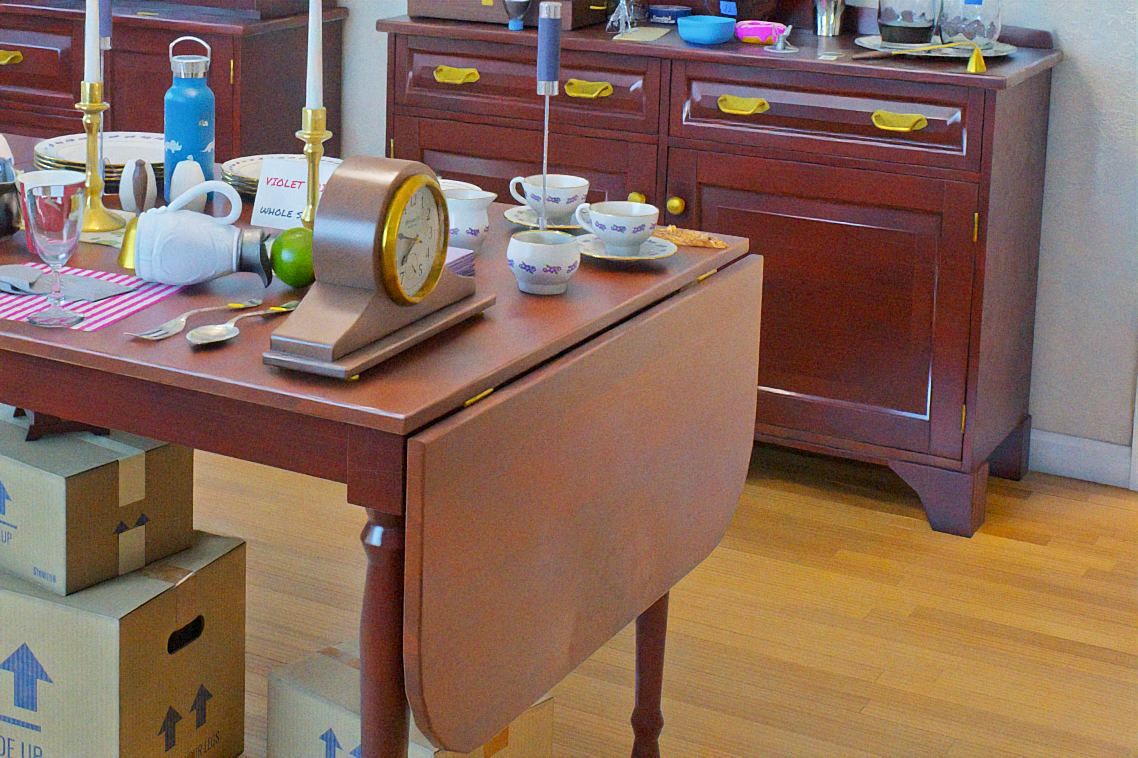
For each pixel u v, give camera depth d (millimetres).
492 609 2161
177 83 2942
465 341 2269
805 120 3841
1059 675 3184
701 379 2626
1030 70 3760
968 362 3725
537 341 2273
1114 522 3842
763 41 3986
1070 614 3416
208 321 2336
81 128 4795
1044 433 4105
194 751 2772
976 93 3660
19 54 4871
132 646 2614
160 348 2225
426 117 4293
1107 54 3961
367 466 2124
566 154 4117
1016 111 3782
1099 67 3972
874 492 3984
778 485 4016
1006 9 4054
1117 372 4020
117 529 2704
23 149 3360
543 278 2463
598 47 4030
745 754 2913
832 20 4116
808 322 3883
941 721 3023
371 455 2120
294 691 2751
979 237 3687
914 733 2984
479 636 2140
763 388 3951
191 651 2742
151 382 2270
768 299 3921
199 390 2141
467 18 4270
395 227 2173
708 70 3932
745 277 2731
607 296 2472
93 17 2761
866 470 4110
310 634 3295
